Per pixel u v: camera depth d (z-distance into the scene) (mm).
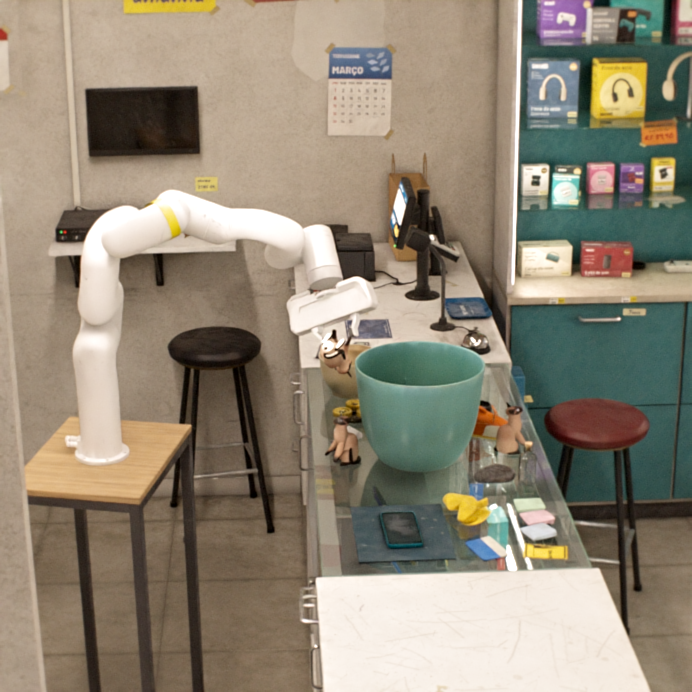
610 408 4724
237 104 5217
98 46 5128
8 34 5099
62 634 4771
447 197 5361
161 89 5113
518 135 5283
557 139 5294
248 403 5289
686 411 5287
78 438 3660
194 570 3938
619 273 5301
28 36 5105
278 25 5130
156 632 4782
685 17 5070
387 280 4995
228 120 5235
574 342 5181
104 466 3596
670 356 5214
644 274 5335
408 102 5240
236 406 5596
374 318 4646
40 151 5242
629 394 5256
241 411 5507
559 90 5109
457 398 3512
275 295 5457
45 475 3550
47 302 5429
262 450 5660
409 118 5259
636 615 4846
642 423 4626
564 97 5117
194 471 5678
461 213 5383
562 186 5101
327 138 5271
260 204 5341
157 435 3764
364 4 5118
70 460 3628
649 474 5364
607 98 5112
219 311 5469
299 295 3480
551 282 5257
